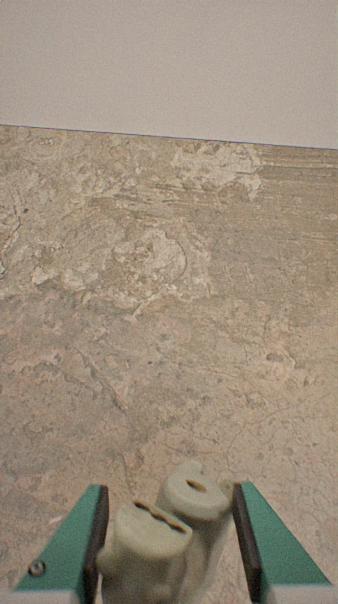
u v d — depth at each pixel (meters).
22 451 0.270
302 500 0.264
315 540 0.256
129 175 0.350
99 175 0.349
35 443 0.272
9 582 0.244
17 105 0.344
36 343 0.296
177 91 0.321
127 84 0.318
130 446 0.273
